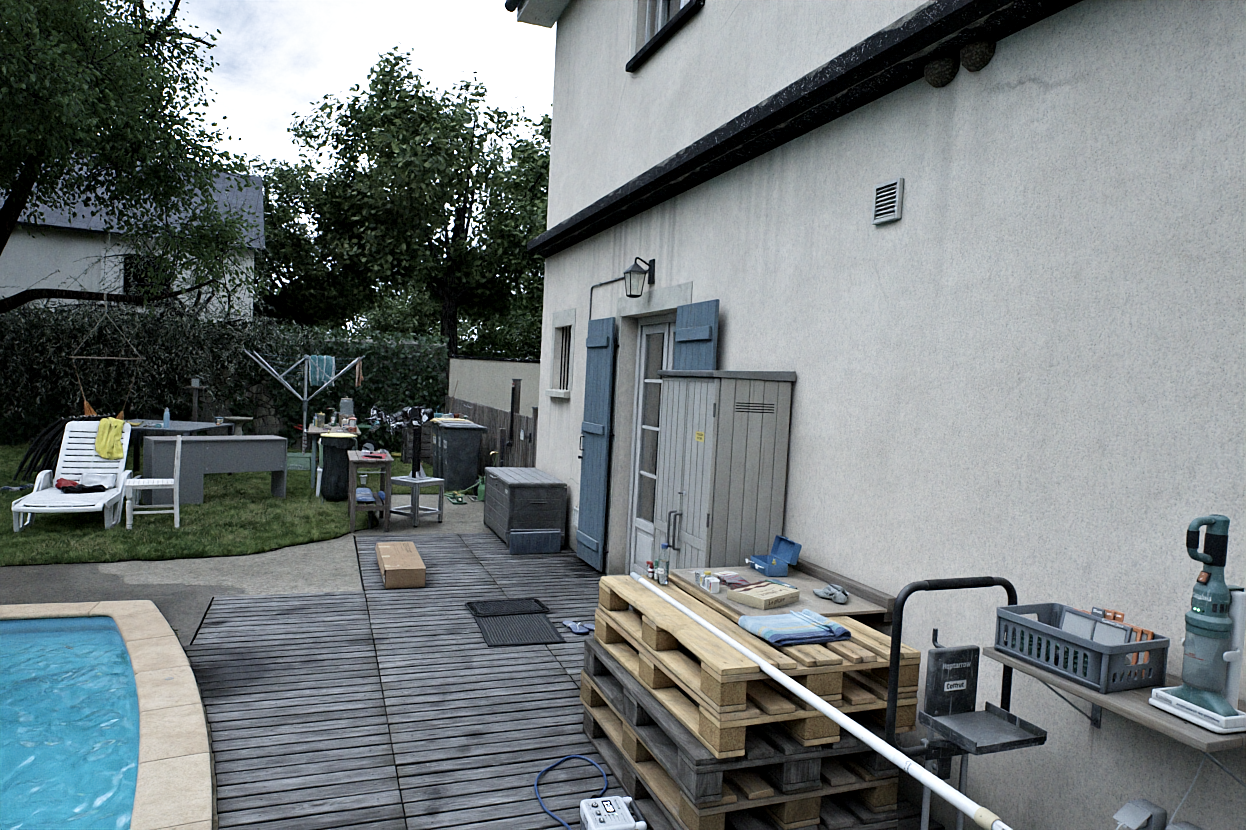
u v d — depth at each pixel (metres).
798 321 4.062
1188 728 1.856
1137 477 2.352
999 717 2.551
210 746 3.344
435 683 4.118
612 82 6.875
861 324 3.584
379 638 4.766
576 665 4.484
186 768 3.077
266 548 6.820
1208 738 1.805
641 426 6.462
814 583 3.657
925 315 3.203
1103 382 2.463
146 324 13.316
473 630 4.998
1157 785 2.269
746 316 4.566
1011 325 2.800
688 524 4.161
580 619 5.340
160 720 3.471
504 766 3.287
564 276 8.090
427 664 4.381
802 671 2.634
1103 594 2.442
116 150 10.280
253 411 14.506
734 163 4.705
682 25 5.519
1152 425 2.314
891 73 3.321
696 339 4.938
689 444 4.178
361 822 2.832
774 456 4.057
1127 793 2.352
